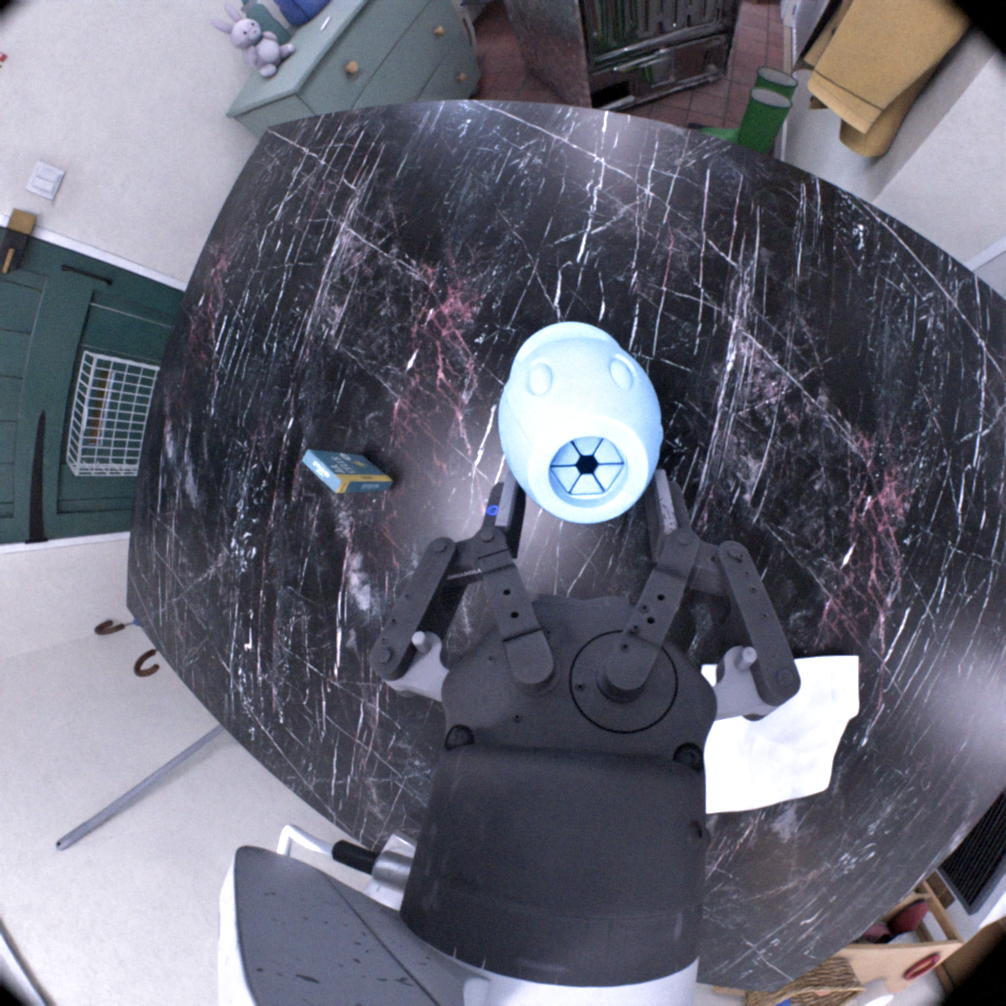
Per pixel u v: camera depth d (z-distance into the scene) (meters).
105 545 0.981
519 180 0.406
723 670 0.097
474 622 0.447
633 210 0.366
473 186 0.425
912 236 0.243
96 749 0.631
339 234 0.494
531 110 0.393
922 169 0.215
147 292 0.844
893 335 0.274
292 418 0.525
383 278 0.470
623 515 0.390
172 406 0.643
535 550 0.421
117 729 0.731
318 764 0.551
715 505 0.359
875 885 0.246
